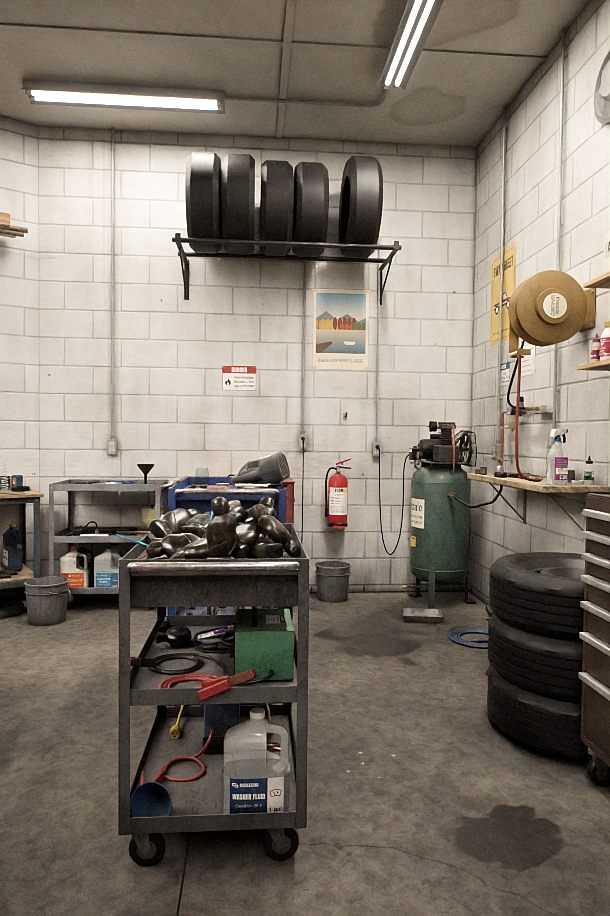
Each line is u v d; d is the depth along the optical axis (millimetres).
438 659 3405
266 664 1831
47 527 4652
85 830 1899
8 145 4451
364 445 4820
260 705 2399
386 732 2553
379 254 4748
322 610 4346
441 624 4048
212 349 4705
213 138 4655
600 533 2129
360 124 4482
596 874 1731
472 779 2207
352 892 1652
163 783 1925
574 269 3326
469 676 3166
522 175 3983
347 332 4780
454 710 2767
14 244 4494
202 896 1632
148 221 4638
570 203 3376
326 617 4177
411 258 4802
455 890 1664
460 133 4598
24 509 4531
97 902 1607
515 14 3305
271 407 4754
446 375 4854
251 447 4752
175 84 3998
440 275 4825
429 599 4392
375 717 2689
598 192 3101
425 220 4801
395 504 4855
